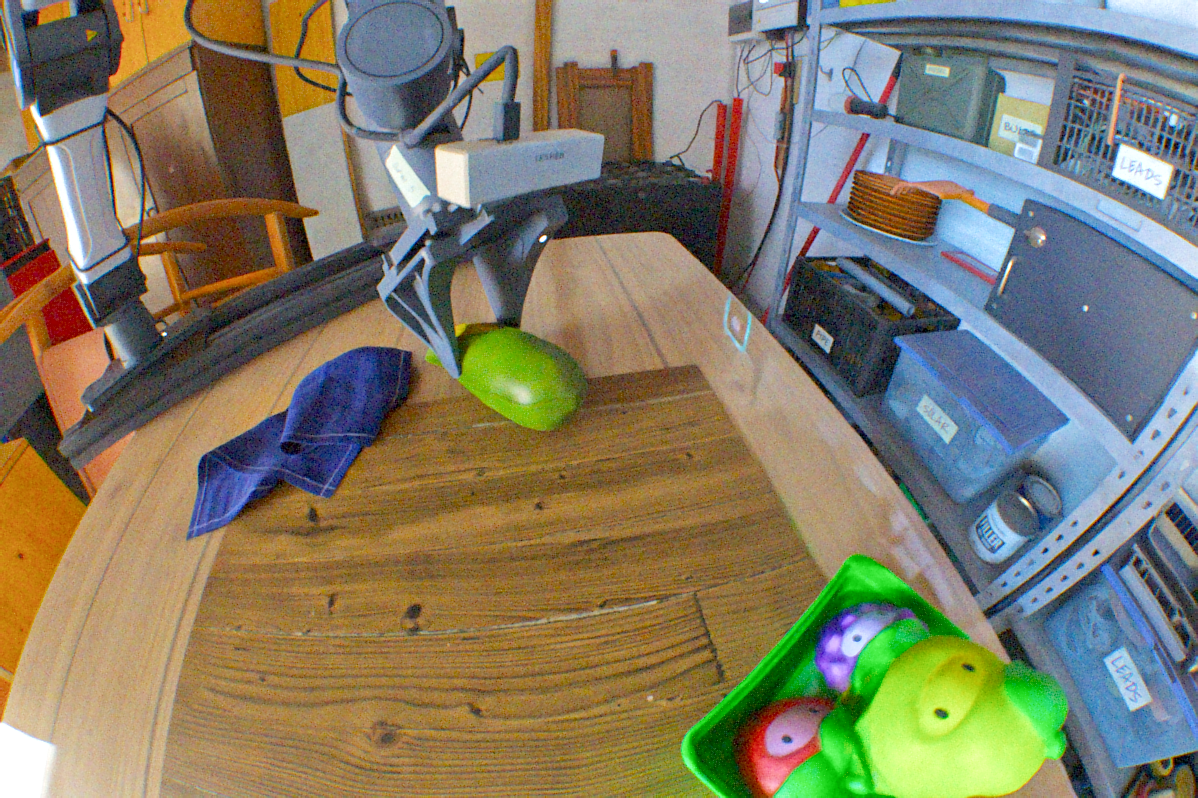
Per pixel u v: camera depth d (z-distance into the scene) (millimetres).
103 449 249
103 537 177
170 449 262
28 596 239
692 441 273
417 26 134
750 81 1529
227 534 202
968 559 567
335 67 165
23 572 244
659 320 402
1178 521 281
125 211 894
